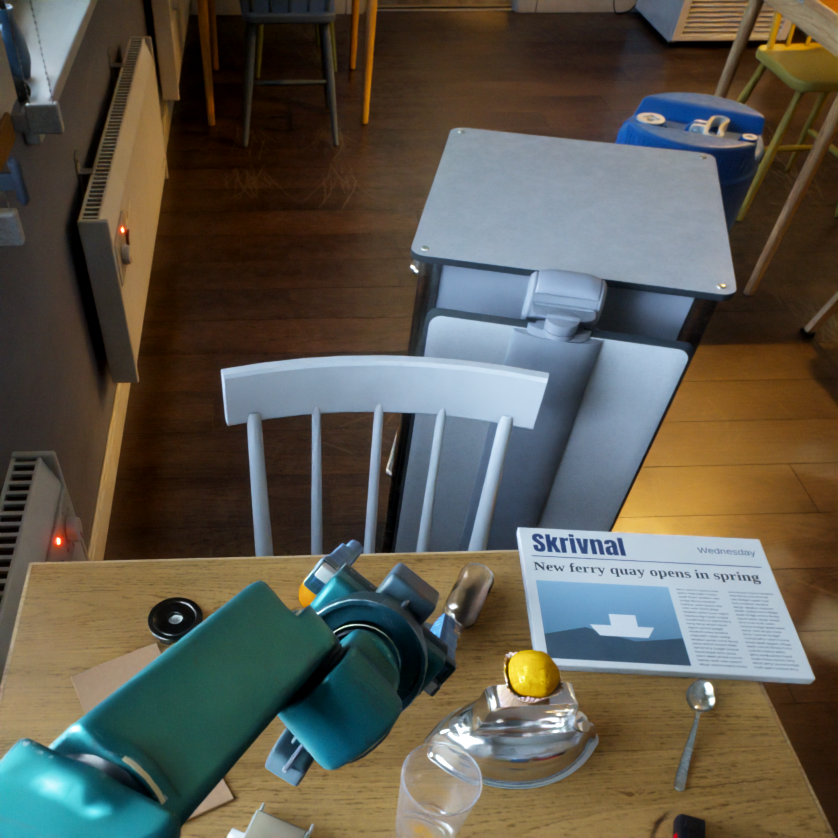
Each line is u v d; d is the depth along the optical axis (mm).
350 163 3254
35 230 1454
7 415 1272
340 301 2606
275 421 2219
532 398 954
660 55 4064
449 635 522
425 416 1158
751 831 702
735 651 809
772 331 2511
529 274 1040
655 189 1180
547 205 1146
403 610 401
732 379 2352
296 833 667
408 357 956
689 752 742
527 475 1176
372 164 3249
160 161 2499
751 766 741
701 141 1808
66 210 1682
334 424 2213
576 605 846
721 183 1850
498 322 1016
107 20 2187
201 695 269
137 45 2318
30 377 1399
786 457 2137
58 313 1596
